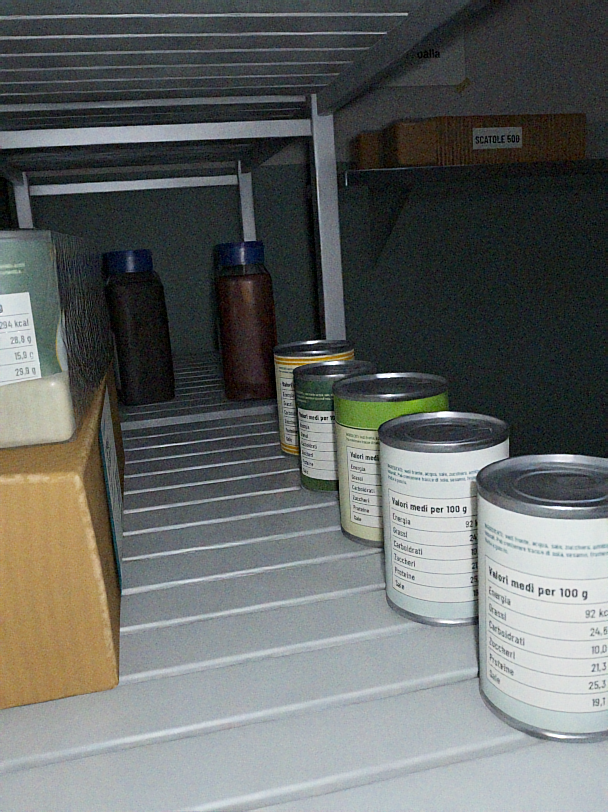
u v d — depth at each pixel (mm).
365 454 523
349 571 500
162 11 566
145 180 1556
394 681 372
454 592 415
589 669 309
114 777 316
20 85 766
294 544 552
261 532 580
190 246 1640
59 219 1567
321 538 560
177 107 947
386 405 509
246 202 1603
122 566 534
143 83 800
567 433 1955
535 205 1805
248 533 580
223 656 406
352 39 684
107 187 1542
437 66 1678
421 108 1694
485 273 1811
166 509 647
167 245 1628
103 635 372
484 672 346
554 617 306
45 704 373
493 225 1791
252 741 334
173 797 302
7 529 351
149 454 830
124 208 1592
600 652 307
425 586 419
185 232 1631
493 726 332
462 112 1718
